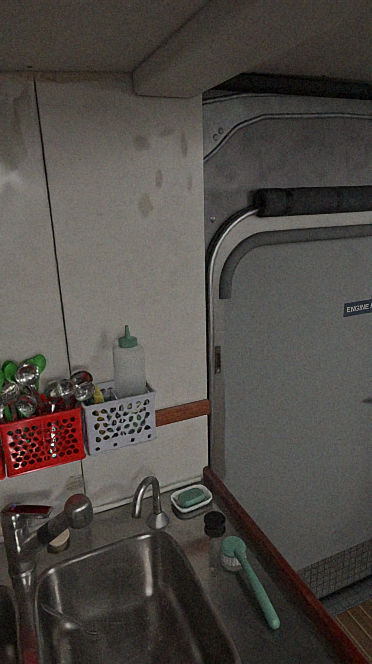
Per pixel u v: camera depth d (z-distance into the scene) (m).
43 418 0.935
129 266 1.055
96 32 0.686
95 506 1.202
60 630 1.051
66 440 1.077
